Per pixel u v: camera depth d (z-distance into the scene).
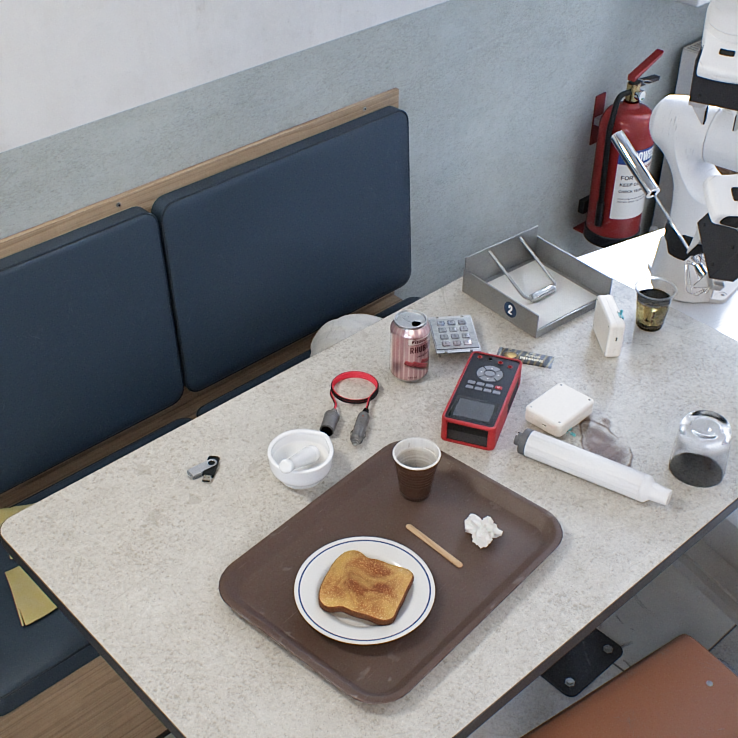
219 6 2.038
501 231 2.967
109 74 1.946
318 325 2.510
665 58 3.133
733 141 2.077
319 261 2.428
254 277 2.317
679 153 2.155
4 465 2.075
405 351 1.891
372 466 1.749
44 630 1.876
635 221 3.077
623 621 2.472
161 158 2.103
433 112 2.569
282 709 1.418
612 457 1.789
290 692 1.439
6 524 1.671
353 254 2.491
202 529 1.664
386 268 2.582
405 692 1.415
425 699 1.431
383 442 1.817
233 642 1.501
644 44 3.031
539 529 1.660
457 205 2.787
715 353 2.008
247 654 1.485
